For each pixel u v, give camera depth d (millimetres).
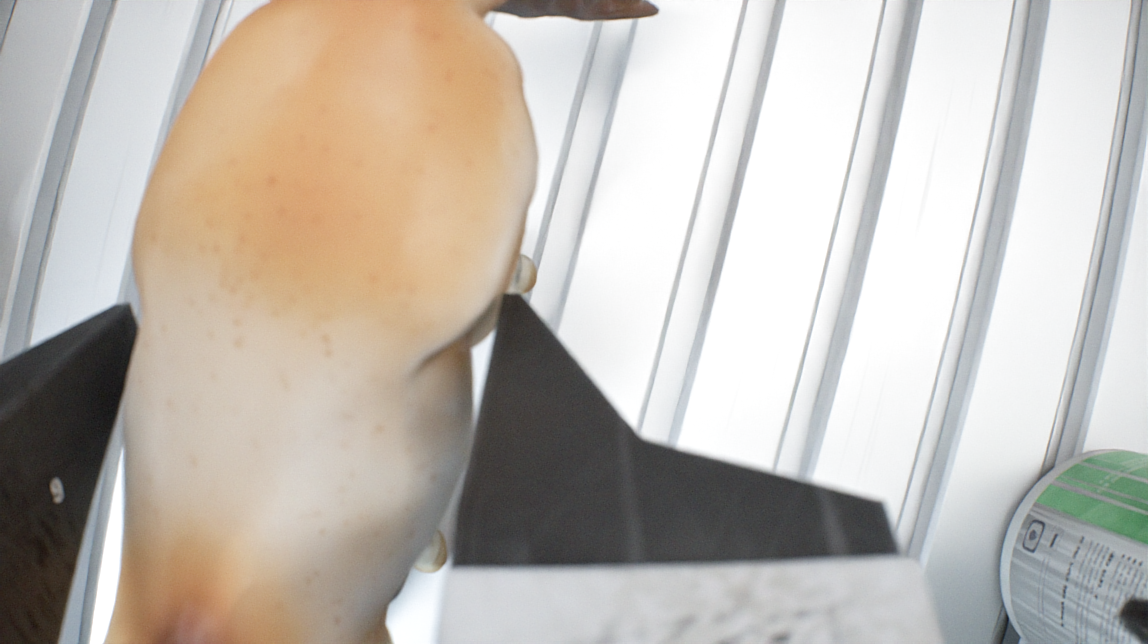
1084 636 173
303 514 109
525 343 110
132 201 230
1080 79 222
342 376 104
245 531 106
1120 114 233
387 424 110
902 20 235
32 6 231
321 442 107
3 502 94
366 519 115
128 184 230
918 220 223
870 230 225
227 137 102
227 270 100
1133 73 233
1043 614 193
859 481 224
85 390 114
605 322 226
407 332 104
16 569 95
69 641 236
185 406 106
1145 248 221
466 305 106
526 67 226
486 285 108
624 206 226
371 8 110
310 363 103
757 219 225
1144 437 222
